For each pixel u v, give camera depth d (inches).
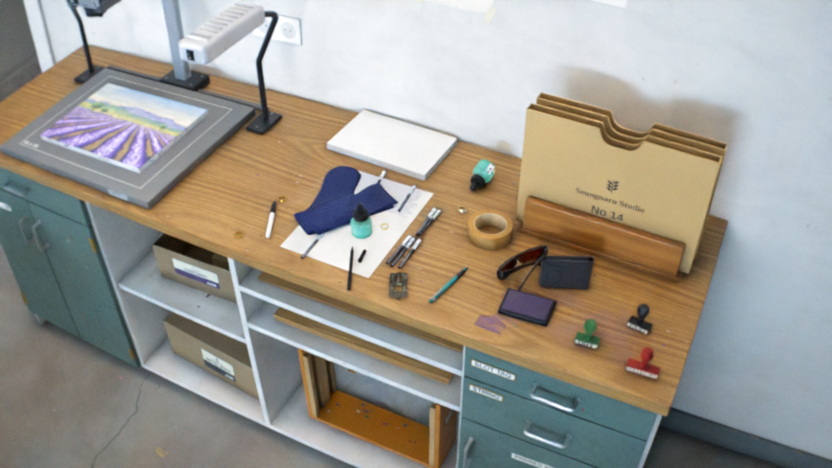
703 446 99.12
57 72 100.99
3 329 112.87
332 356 81.60
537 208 74.42
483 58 80.88
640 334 67.57
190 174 83.84
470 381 72.46
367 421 97.35
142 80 96.62
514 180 83.10
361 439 96.03
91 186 82.07
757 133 71.94
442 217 78.73
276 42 91.76
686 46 70.11
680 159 65.44
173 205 80.05
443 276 72.75
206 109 91.34
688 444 99.44
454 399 77.69
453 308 69.86
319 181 82.87
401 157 84.73
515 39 77.87
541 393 69.09
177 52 93.41
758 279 81.72
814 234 75.29
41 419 101.04
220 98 94.47
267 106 89.64
